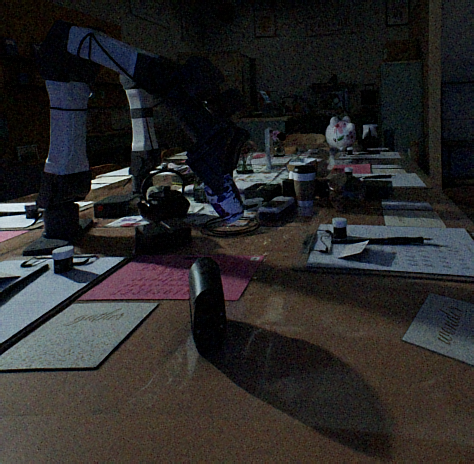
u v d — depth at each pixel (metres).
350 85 7.720
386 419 0.367
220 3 8.016
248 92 8.059
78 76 0.867
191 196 1.251
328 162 1.875
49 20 4.212
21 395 0.431
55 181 0.866
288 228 0.890
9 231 0.993
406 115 4.362
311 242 0.770
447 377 0.418
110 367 0.455
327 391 0.399
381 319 0.517
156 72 0.723
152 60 0.729
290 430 0.358
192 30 7.663
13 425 0.395
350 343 0.470
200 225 0.937
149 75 0.722
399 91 4.356
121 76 1.247
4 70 3.709
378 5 7.533
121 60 0.772
